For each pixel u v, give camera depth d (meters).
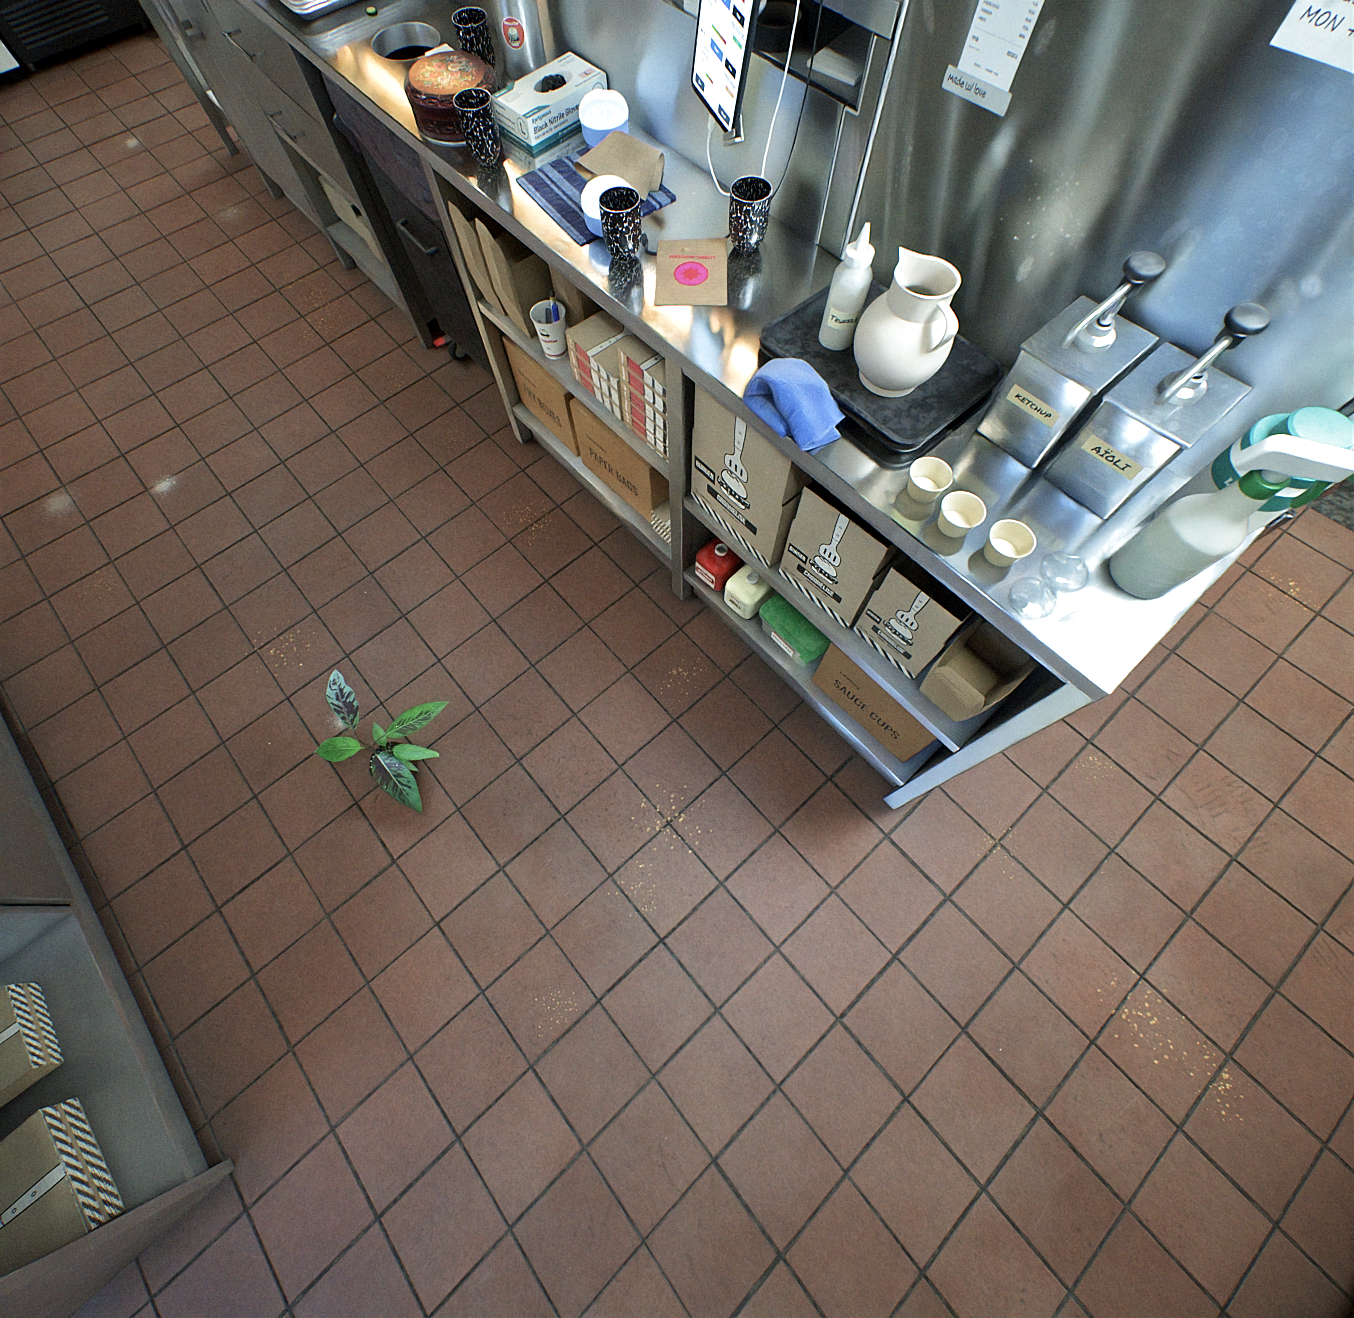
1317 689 1.743
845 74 0.990
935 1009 1.457
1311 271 0.711
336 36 1.492
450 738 1.749
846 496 0.968
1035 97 0.798
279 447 2.187
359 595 1.941
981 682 1.186
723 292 1.120
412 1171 1.363
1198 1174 1.334
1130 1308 1.256
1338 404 0.762
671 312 1.106
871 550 1.066
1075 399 0.833
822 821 1.634
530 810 1.665
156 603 1.947
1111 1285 1.269
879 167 0.996
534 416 1.990
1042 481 0.941
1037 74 0.784
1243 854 1.578
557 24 1.334
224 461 2.167
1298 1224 1.300
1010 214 0.896
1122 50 0.717
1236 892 1.544
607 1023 1.463
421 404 2.251
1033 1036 1.433
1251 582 1.880
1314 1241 1.290
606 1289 1.280
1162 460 0.799
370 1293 1.289
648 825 1.642
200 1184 1.282
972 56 0.821
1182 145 0.726
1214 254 0.761
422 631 1.885
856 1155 1.355
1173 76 0.700
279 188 2.713
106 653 1.882
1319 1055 1.412
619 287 1.135
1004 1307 1.258
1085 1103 1.383
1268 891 1.543
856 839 1.614
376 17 1.522
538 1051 1.444
